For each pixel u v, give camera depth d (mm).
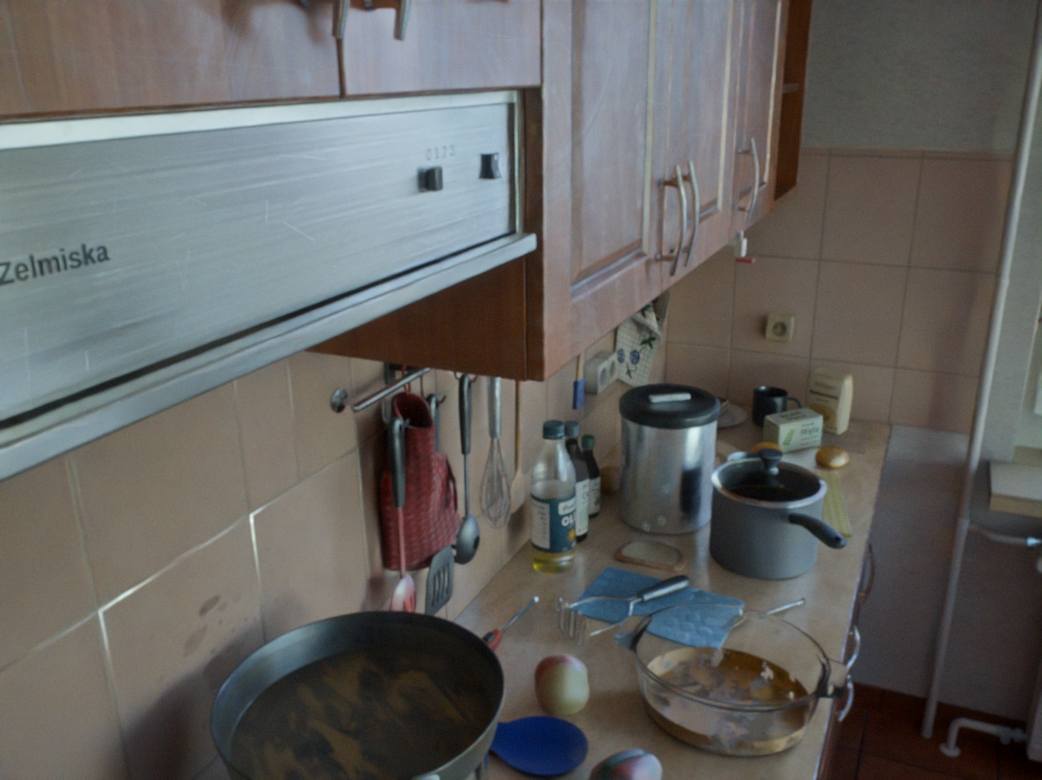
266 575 1043
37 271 402
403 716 925
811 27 2117
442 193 714
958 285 2148
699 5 1234
